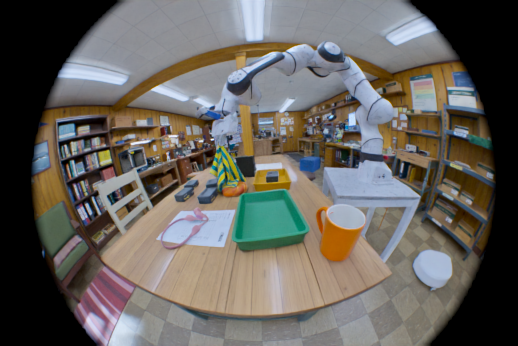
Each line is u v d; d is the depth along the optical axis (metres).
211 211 0.423
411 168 0.994
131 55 0.406
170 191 2.698
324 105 3.527
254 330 0.412
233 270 0.208
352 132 2.515
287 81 2.290
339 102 2.709
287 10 0.430
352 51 0.866
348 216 0.223
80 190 0.501
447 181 0.426
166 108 2.527
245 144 1.494
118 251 0.187
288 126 6.216
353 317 0.358
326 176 0.680
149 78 0.989
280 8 0.411
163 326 0.301
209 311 0.126
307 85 2.473
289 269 0.203
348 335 0.260
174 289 0.149
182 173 3.010
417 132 0.836
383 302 0.346
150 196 1.922
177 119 3.409
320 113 4.223
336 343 0.240
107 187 0.391
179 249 0.251
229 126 0.417
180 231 0.317
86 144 0.598
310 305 0.129
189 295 0.145
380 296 0.398
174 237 0.290
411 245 0.614
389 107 0.274
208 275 0.193
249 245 0.246
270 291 0.164
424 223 0.730
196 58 0.995
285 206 0.414
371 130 0.421
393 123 1.388
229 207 0.445
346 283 0.147
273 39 0.908
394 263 0.569
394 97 1.158
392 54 0.530
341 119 3.095
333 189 0.480
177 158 3.026
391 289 0.395
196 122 4.801
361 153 0.483
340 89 2.435
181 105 2.725
